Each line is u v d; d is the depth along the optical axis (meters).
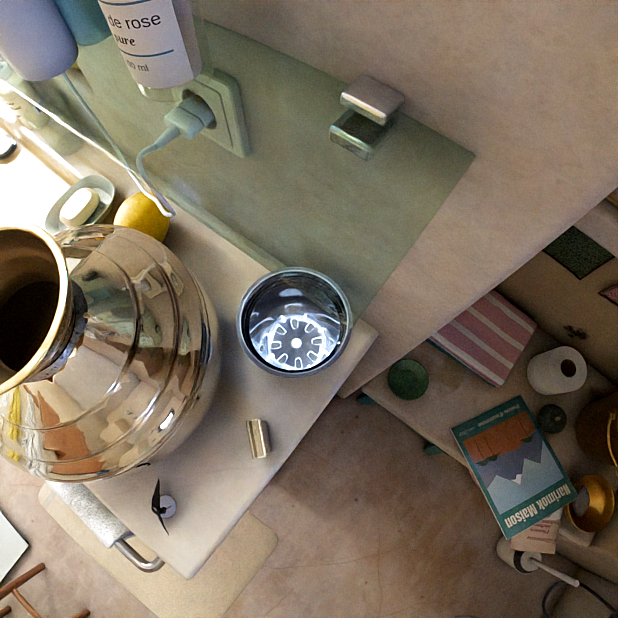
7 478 1.195
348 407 1.300
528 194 0.175
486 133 0.163
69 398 0.282
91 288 0.305
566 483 0.753
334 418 1.288
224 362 0.476
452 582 1.109
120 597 1.082
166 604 1.074
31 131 0.608
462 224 0.226
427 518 1.180
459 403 0.867
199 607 1.077
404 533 1.165
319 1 0.158
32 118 0.583
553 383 0.792
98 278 0.313
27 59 0.176
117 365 0.297
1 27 0.155
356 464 1.239
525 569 0.992
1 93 0.518
